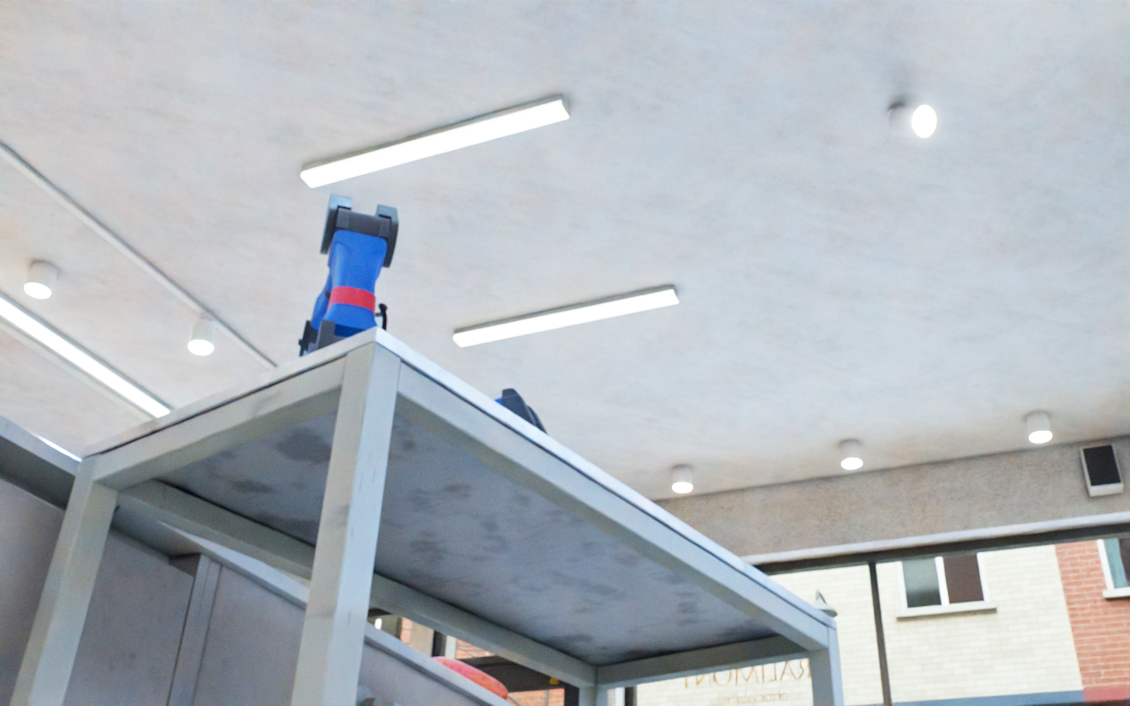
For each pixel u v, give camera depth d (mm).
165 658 1238
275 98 3685
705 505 6237
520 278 4528
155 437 1079
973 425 5487
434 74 3571
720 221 4172
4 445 1088
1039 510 5513
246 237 4344
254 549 1263
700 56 3471
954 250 4281
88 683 1133
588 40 3429
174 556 1337
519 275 4510
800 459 5867
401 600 1425
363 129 3800
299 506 1233
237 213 4217
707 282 4513
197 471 1162
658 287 4550
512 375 5202
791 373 5111
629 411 5469
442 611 1482
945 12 3293
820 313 4681
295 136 3840
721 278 4486
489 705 1908
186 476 1173
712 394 5300
